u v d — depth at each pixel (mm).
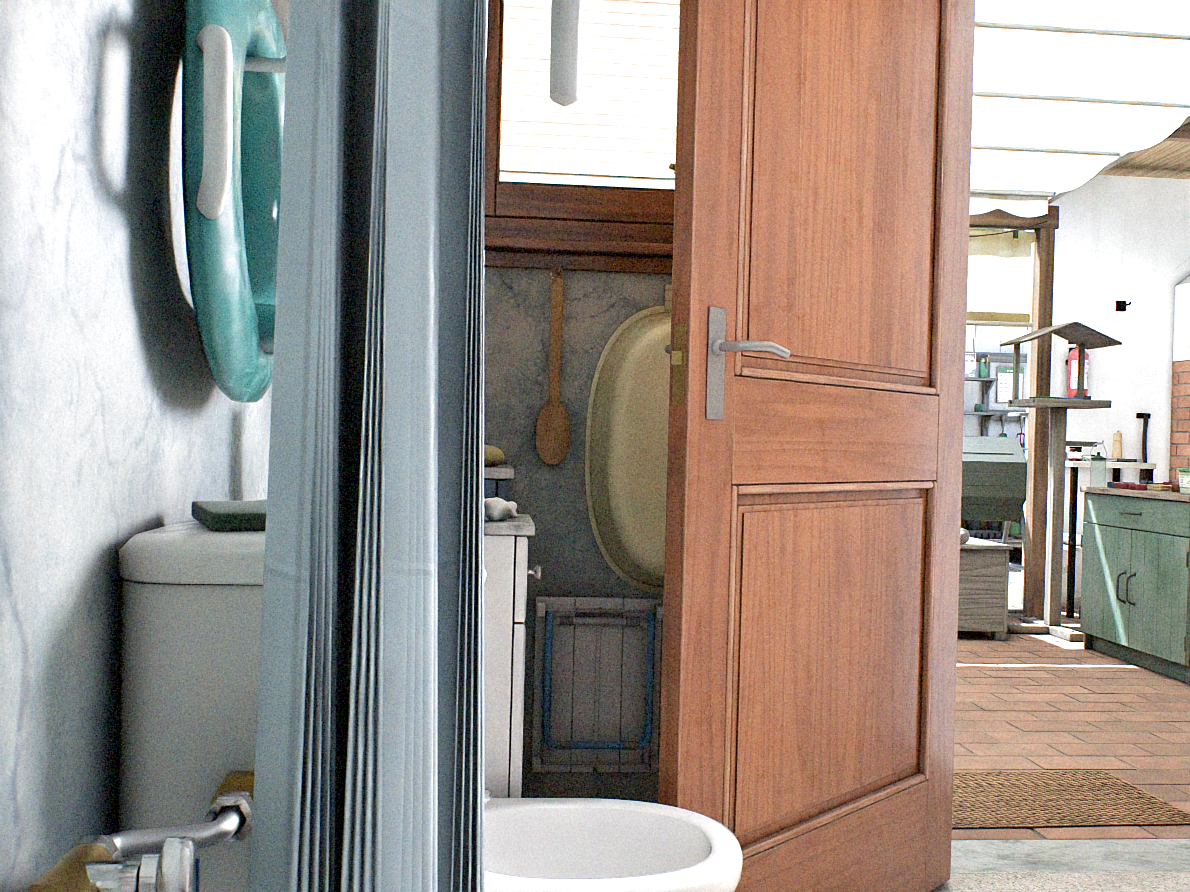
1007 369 9484
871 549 2114
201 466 847
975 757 3354
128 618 641
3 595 504
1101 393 6593
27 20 513
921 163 2221
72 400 581
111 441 643
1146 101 4663
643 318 2343
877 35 2084
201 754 640
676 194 1710
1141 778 3184
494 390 2339
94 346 611
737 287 1774
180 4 759
